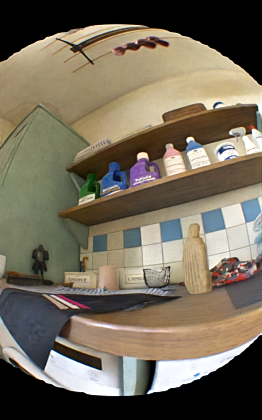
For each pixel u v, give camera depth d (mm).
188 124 678
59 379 150
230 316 71
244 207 585
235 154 531
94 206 778
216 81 882
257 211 540
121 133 1220
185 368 91
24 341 128
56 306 156
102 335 107
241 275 223
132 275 564
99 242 951
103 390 107
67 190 1049
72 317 129
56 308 149
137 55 978
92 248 965
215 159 743
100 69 1156
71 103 1552
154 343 85
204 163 610
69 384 134
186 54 842
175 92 1085
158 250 752
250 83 632
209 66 907
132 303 181
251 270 222
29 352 115
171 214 789
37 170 864
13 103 1345
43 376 142
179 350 73
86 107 1632
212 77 919
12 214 676
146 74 1215
